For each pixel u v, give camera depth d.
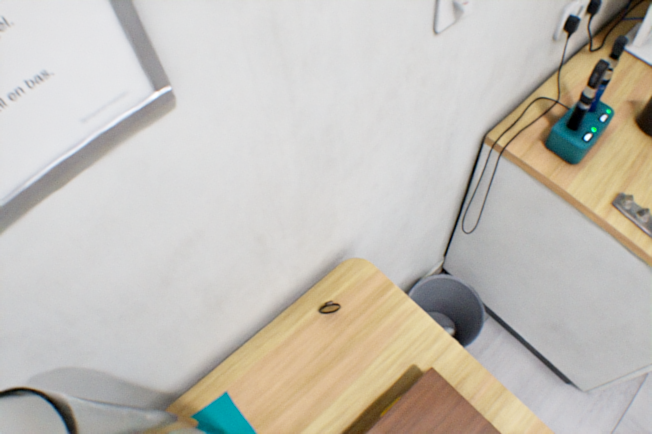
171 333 0.533
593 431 1.151
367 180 0.652
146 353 0.519
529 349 1.319
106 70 0.255
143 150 0.329
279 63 0.374
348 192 0.633
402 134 0.637
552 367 1.261
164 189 0.373
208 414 0.623
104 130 0.278
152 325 0.491
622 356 0.933
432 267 1.421
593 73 0.682
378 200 0.731
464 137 0.840
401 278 1.205
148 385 0.574
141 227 0.381
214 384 0.650
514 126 0.901
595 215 0.764
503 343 1.350
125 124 0.288
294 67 0.391
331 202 0.616
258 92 0.380
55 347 0.388
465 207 1.136
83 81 0.248
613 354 0.960
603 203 0.770
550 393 1.239
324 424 0.604
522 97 0.959
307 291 0.728
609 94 0.943
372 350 0.661
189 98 0.330
